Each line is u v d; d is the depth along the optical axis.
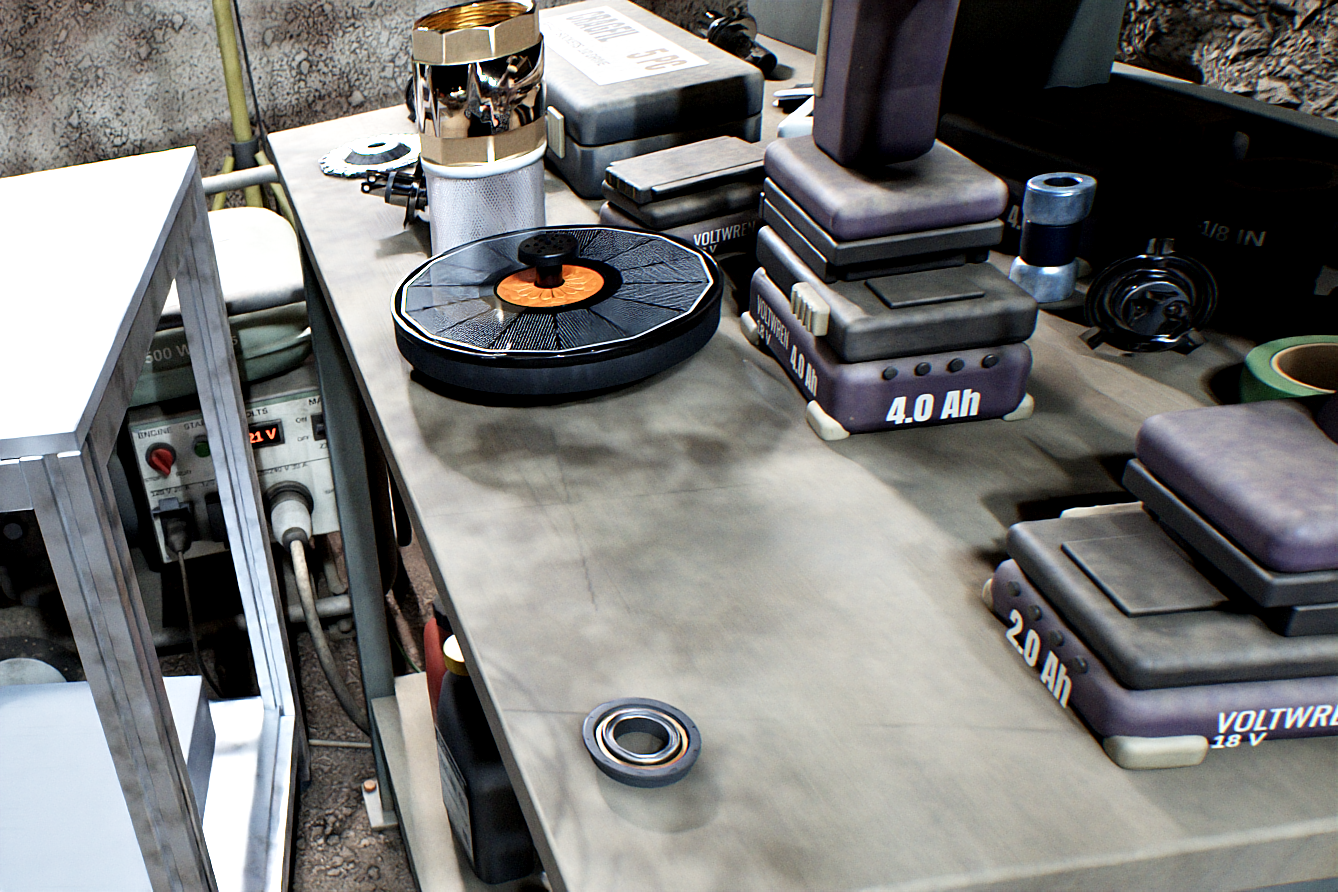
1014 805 0.320
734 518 0.450
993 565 0.400
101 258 0.894
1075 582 0.337
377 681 1.334
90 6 2.810
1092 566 0.337
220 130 2.779
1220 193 0.485
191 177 1.075
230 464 1.262
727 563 0.429
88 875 1.149
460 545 0.472
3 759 1.317
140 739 0.787
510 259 0.615
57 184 1.098
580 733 0.374
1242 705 0.310
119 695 0.777
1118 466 0.429
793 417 0.500
